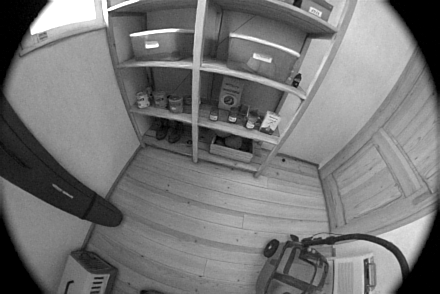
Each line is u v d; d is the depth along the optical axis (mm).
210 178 1194
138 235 752
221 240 846
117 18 422
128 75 800
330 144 1193
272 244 778
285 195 1167
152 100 1037
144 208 904
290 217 1015
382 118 558
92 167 677
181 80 1065
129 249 662
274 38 651
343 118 915
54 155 362
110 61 573
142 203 926
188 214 946
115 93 742
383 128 555
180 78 1050
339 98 800
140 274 562
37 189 195
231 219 967
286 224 968
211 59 763
